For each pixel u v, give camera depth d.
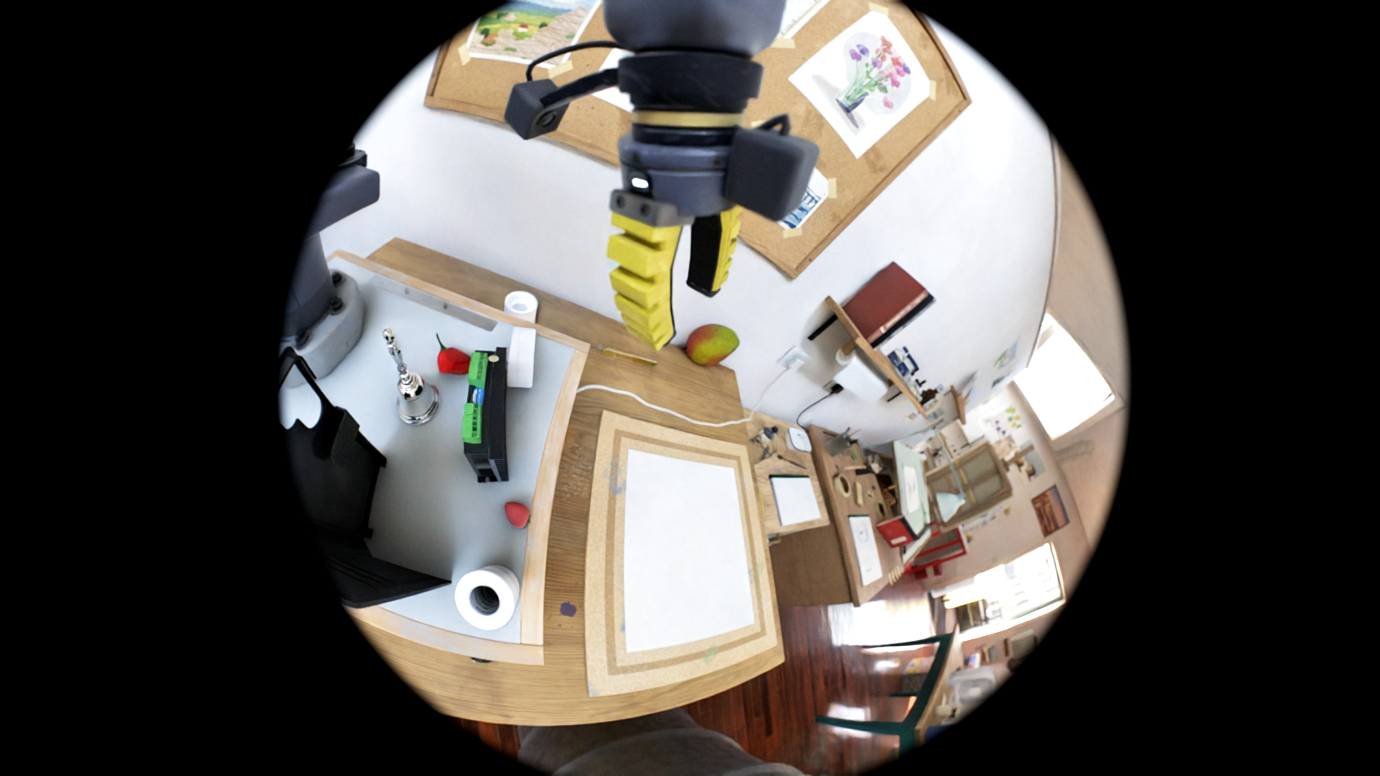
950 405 1.260
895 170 0.320
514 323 0.307
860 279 0.554
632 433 0.415
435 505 0.139
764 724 0.567
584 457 0.351
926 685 0.498
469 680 0.077
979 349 0.814
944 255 0.475
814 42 0.157
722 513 0.418
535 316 0.424
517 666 0.124
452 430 0.187
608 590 0.244
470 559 0.136
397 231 0.271
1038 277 0.459
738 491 0.472
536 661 0.110
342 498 0.055
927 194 0.357
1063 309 0.629
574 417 0.378
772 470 0.800
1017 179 0.234
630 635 0.216
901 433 1.473
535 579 0.163
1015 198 0.278
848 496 0.919
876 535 0.880
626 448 0.391
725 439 0.556
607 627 0.210
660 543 0.325
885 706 0.756
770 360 0.771
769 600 0.349
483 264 0.420
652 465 0.400
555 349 0.331
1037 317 0.637
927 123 0.226
